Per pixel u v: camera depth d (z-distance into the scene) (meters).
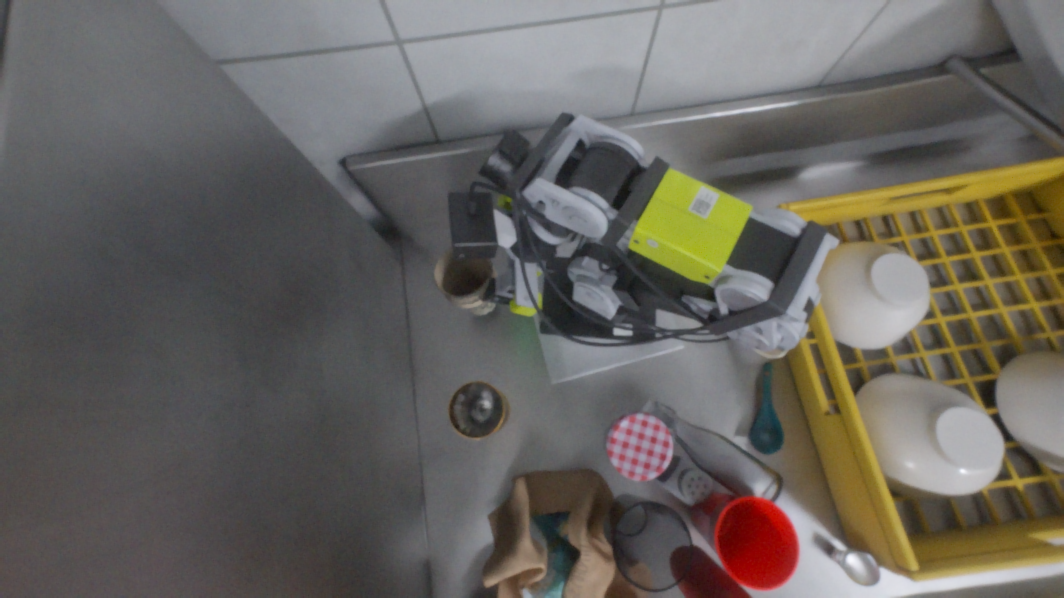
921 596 0.567
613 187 0.337
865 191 0.608
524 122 0.507
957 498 0.597
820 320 0.560
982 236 0.698
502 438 0.616
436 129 0.493
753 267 0.322
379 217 0.662
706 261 0.321
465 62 0.409
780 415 0.625
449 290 0.571
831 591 0.567
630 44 0.422
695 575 0.449
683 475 0.517
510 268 0.483
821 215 0.650
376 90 0.424
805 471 0.605
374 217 0.660
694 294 0.411
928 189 0.623
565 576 0.519
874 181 0.725
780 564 0.471
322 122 0.453
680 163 0.622
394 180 0.542
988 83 0.493
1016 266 0.685
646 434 0.523
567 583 0.510
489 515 0.577
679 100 0.515
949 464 0.534
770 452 0.584
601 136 0.357
